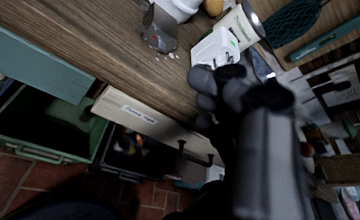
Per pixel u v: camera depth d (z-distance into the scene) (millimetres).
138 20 234
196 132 351
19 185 694
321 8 502
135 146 1080
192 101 255
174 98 230
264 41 664
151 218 1019
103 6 198
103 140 842
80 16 172
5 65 233
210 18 448
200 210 92
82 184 839
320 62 720
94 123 942
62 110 863
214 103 107
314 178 621
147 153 1007
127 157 984
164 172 929
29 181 715
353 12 538
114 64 187
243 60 406
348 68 719
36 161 753
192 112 253
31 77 250
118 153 940
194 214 89
